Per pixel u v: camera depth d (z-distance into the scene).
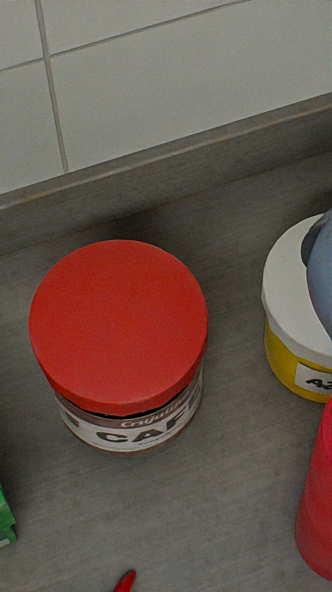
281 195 0.707
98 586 0.594
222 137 0.665
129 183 0.664
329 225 0.418
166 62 0.600
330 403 0.485
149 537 0.608
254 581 0.601
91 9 0.545
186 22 0.580
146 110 0.628
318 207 0.705
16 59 0.552
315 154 0.718
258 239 0.693
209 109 0.650
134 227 0.691
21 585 0.590
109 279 0.570
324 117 0.687
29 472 0.619
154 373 0.550
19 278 0.670
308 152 0.713
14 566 0.595
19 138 0.604
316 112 0.679
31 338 0.553
